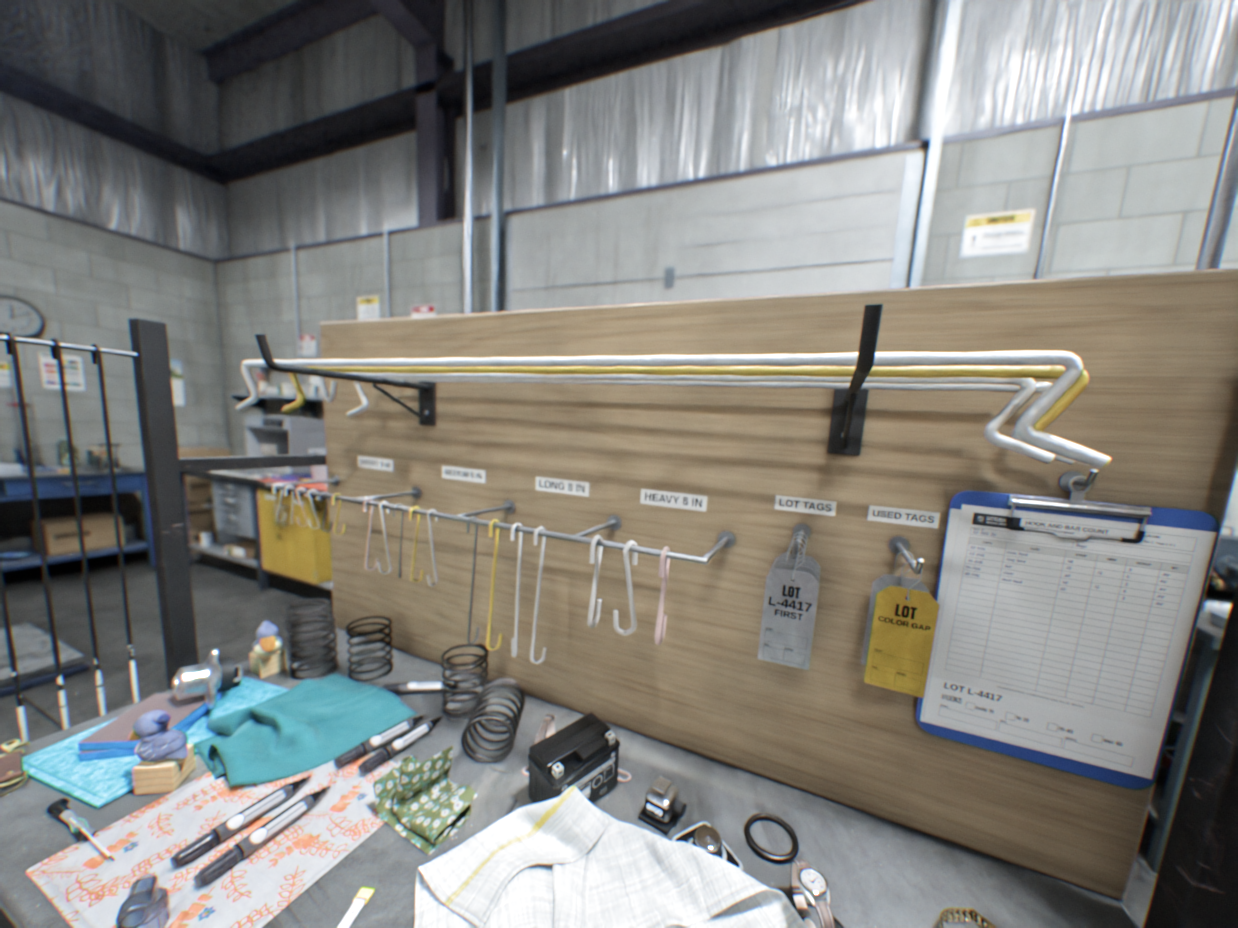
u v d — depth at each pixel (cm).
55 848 51.5
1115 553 47.8
